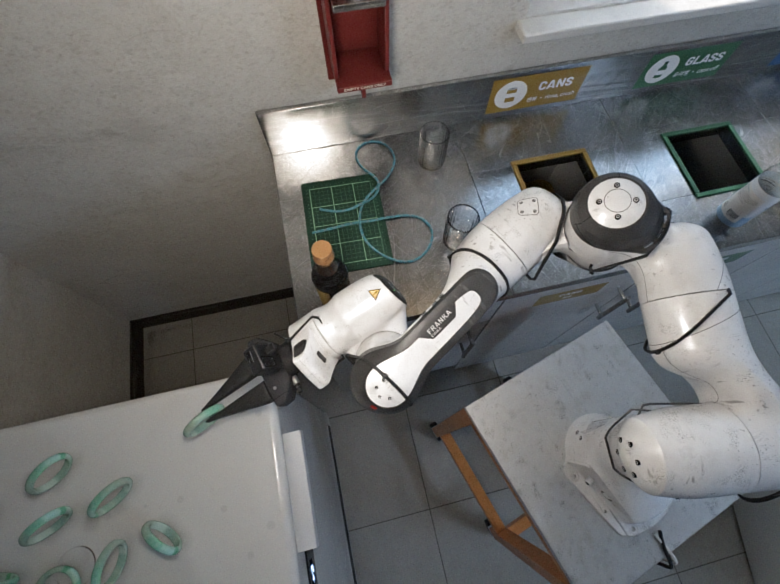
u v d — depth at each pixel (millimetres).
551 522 799
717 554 1505
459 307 583
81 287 1371
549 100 1054
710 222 965
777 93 1118
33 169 898
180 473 746
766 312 1854
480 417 867
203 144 944
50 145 853
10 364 1080
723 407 528
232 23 717
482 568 1472
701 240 550
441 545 1495
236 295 1699
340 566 1158
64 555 697
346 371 1261
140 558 698
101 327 1491
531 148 1032
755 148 1047
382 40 753
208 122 893
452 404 1677
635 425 529
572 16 843
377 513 1528
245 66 795
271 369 619
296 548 723
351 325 636
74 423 773
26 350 1141
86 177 952
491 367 1736
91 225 1105
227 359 1723
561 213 621
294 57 802
